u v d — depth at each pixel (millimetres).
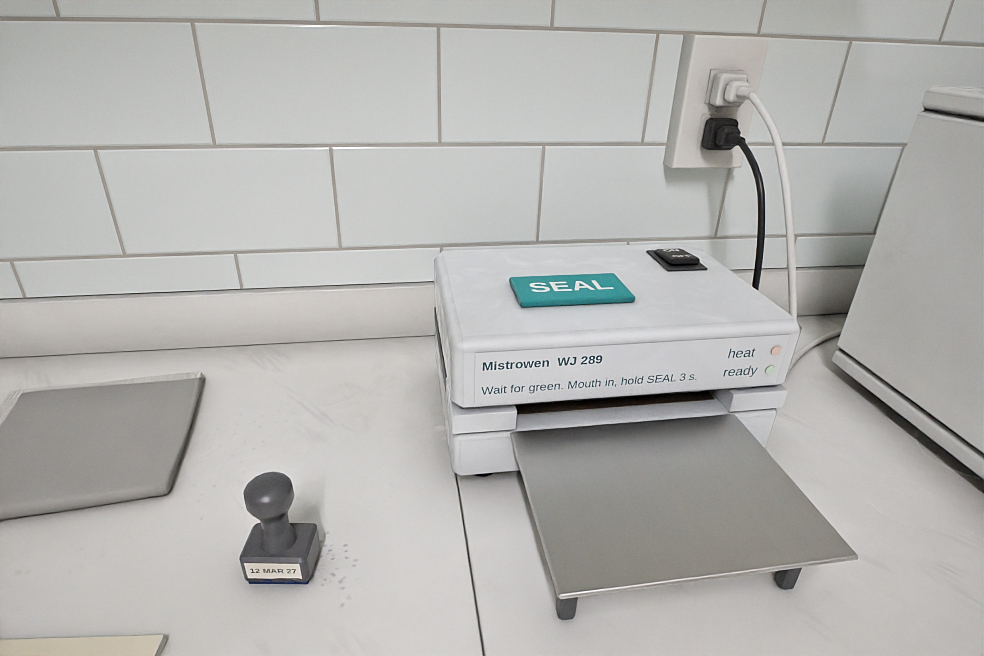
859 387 548
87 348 563
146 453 424
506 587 344
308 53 481
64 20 443
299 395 514
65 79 461
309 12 467
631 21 508
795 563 301
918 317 464
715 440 391
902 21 544
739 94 494
